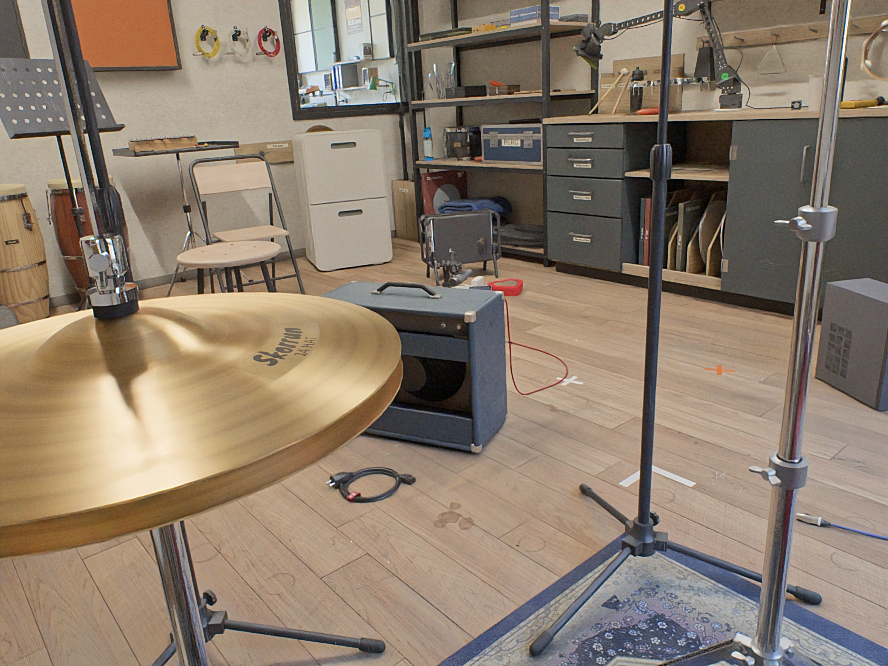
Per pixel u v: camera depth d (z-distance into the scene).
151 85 4.101
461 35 4.329
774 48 3.384
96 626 1.445
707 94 3.702
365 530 1.719
